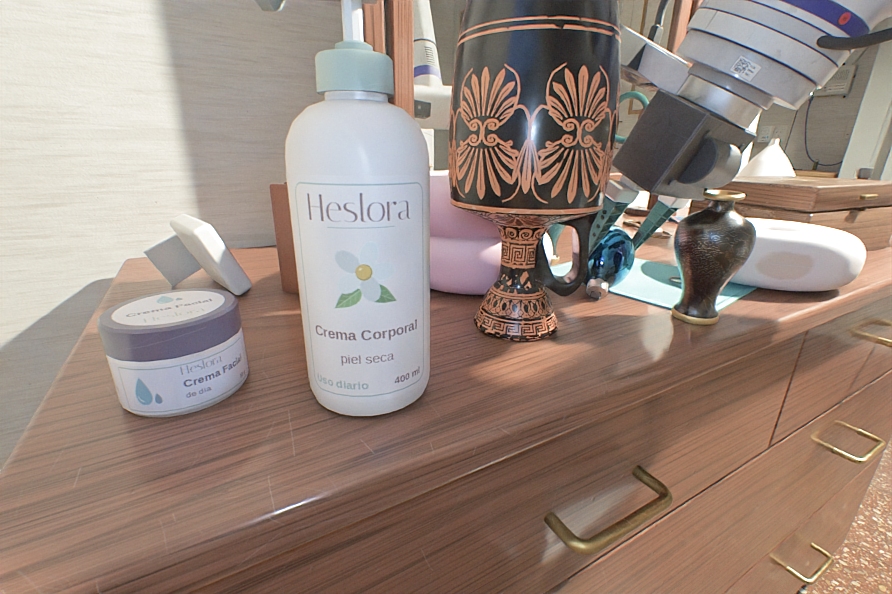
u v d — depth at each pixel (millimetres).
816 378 477
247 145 538
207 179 527
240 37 501
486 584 268
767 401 421
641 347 289
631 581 385
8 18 407
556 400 227
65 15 425
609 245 375
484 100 234
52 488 165
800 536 676
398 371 203
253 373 249
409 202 181
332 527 170
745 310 360
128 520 151
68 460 179
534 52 218
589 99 227
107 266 503
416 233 189
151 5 454
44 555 138
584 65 221
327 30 544
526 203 242
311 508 163
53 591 128
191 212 529
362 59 168
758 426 430
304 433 198
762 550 584
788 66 262
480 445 200
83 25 433
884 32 244
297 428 201
